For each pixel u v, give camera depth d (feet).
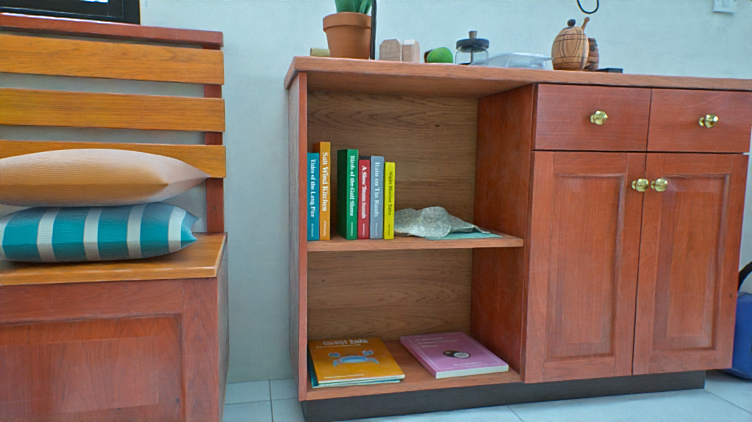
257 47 4.660
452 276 5.281
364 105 4.896
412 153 5.050
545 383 4.618
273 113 4.750
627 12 5.441
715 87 4.453
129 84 4.462
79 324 3.121
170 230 3.281
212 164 4.521
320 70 3.712
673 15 5.563
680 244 4.548
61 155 3.245
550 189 4.211
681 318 4.631
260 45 4.664
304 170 3.818
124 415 3.227
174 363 3.266
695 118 4.441
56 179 3.102
